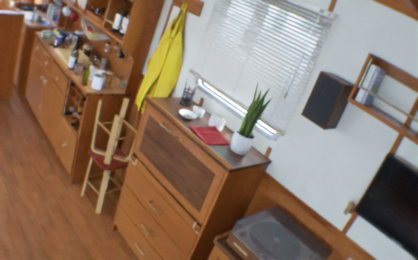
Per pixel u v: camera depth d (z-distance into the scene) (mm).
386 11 1493
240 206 2061
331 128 1669
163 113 2080
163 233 2160
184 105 2282
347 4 1635
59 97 2975
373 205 1490
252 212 2123
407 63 1446
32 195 2582
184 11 2429
